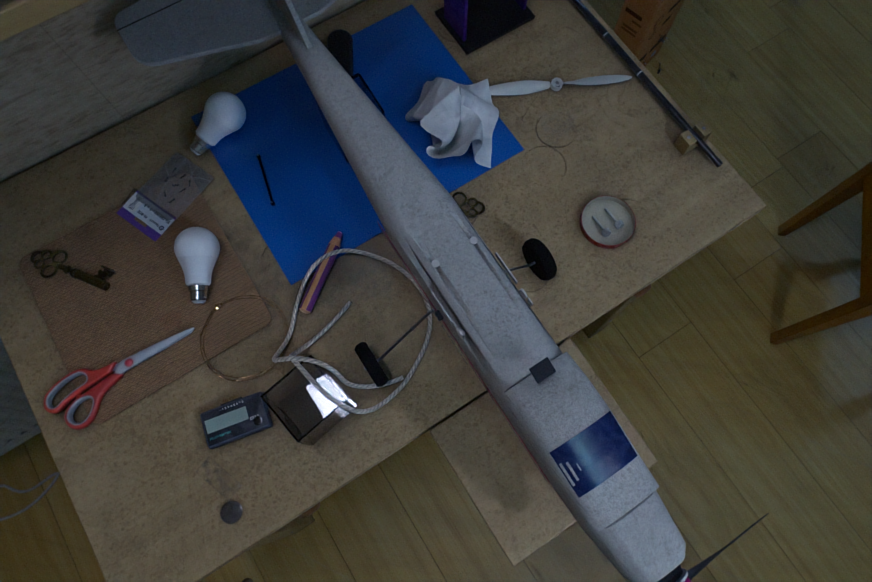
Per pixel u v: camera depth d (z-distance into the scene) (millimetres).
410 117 894
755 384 1608
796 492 1525
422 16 980
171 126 913
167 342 801
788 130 1847
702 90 1888
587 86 942
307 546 1476
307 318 823
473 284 609
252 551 1472
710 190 889
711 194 887
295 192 880
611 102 933
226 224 865
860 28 1968
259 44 954
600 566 1469
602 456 549
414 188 641
